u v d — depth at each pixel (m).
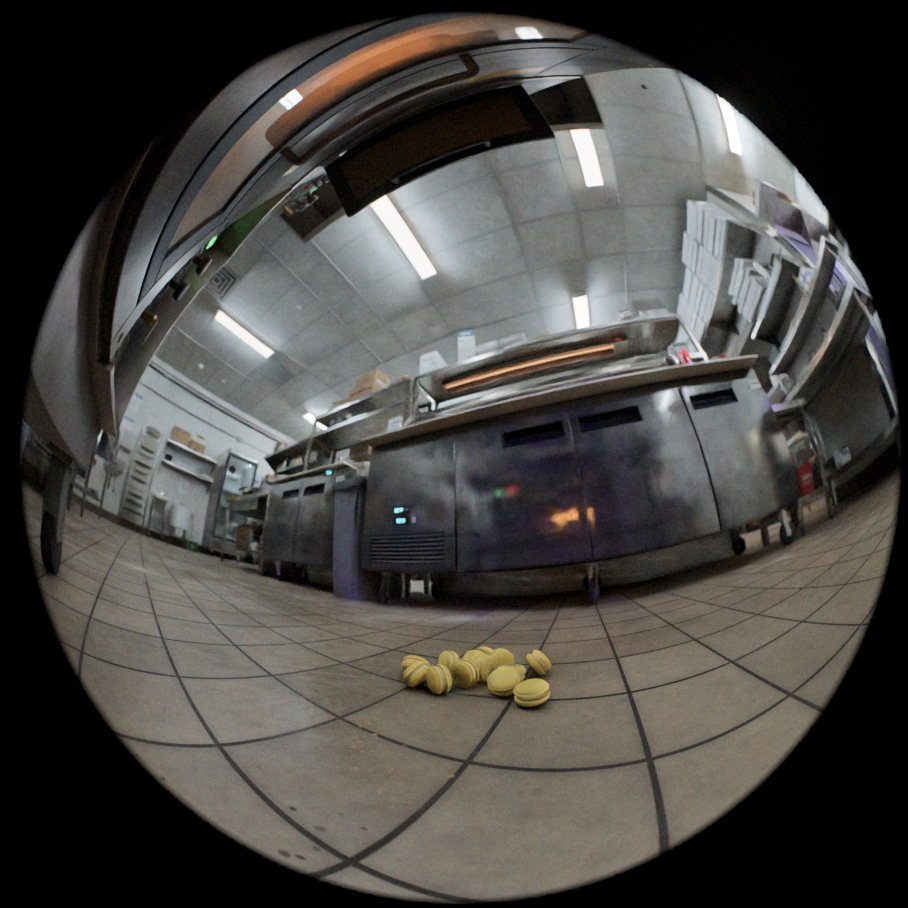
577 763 0.111
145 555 0.767
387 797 0.080
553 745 0.148
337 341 3.474
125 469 2.051
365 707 0.233
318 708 0.203
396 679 0.343
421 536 1.310
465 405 2.191
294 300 2.697
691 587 0.742
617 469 1.047
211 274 0.484
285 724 0.145
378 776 0.105
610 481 1.043
